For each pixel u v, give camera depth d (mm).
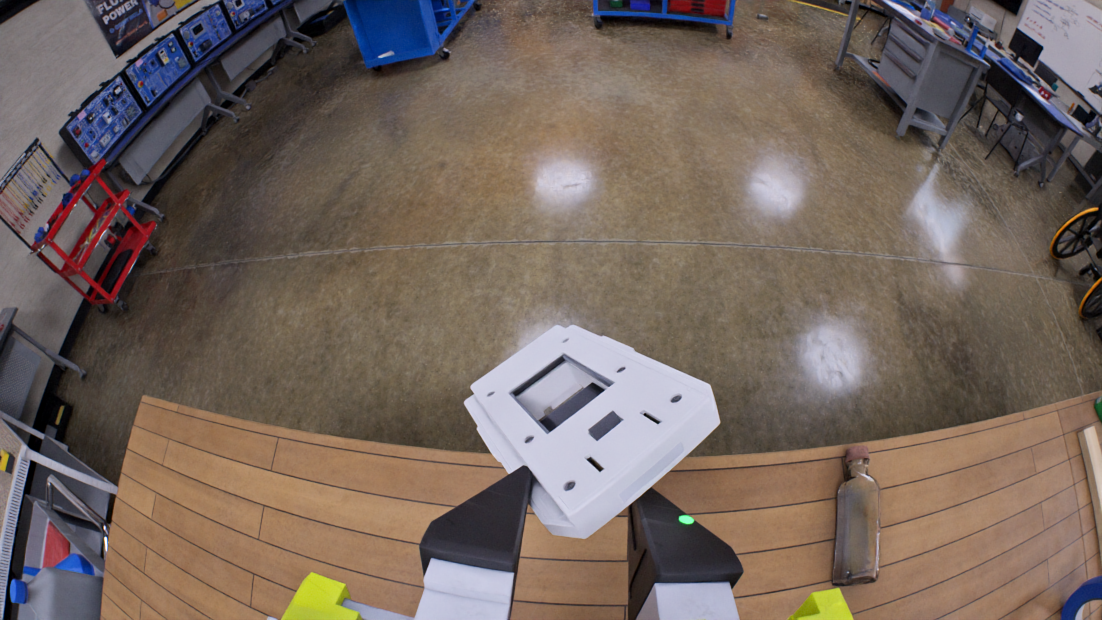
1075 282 1258
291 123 2718
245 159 2548
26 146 1132
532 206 1833
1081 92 1547
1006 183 1806
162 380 1544
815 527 310
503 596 90
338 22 4419
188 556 328
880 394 1212
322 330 1594
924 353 1259
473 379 1423
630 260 1626
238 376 1514
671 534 114
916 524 283
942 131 1839
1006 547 226
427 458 390
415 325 1561
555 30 3043
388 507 365
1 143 904
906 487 307
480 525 111
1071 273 1301
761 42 2838
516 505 125
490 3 3768
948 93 1614
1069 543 181
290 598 312
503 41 2989
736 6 3462
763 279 1525
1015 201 1697
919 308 1368
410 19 2563
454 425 1341
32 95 1047
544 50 2794
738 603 287
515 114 2277
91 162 1663
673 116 2157
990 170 1887
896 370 1247
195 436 415
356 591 319
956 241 1541
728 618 83
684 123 2114
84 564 355
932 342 1276
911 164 1892
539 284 1605
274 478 384
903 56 1704
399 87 2711
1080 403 270
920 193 1747
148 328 1752
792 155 1931
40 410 1424
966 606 211
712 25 3046
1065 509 208
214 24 2576
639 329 1464
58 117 1358
